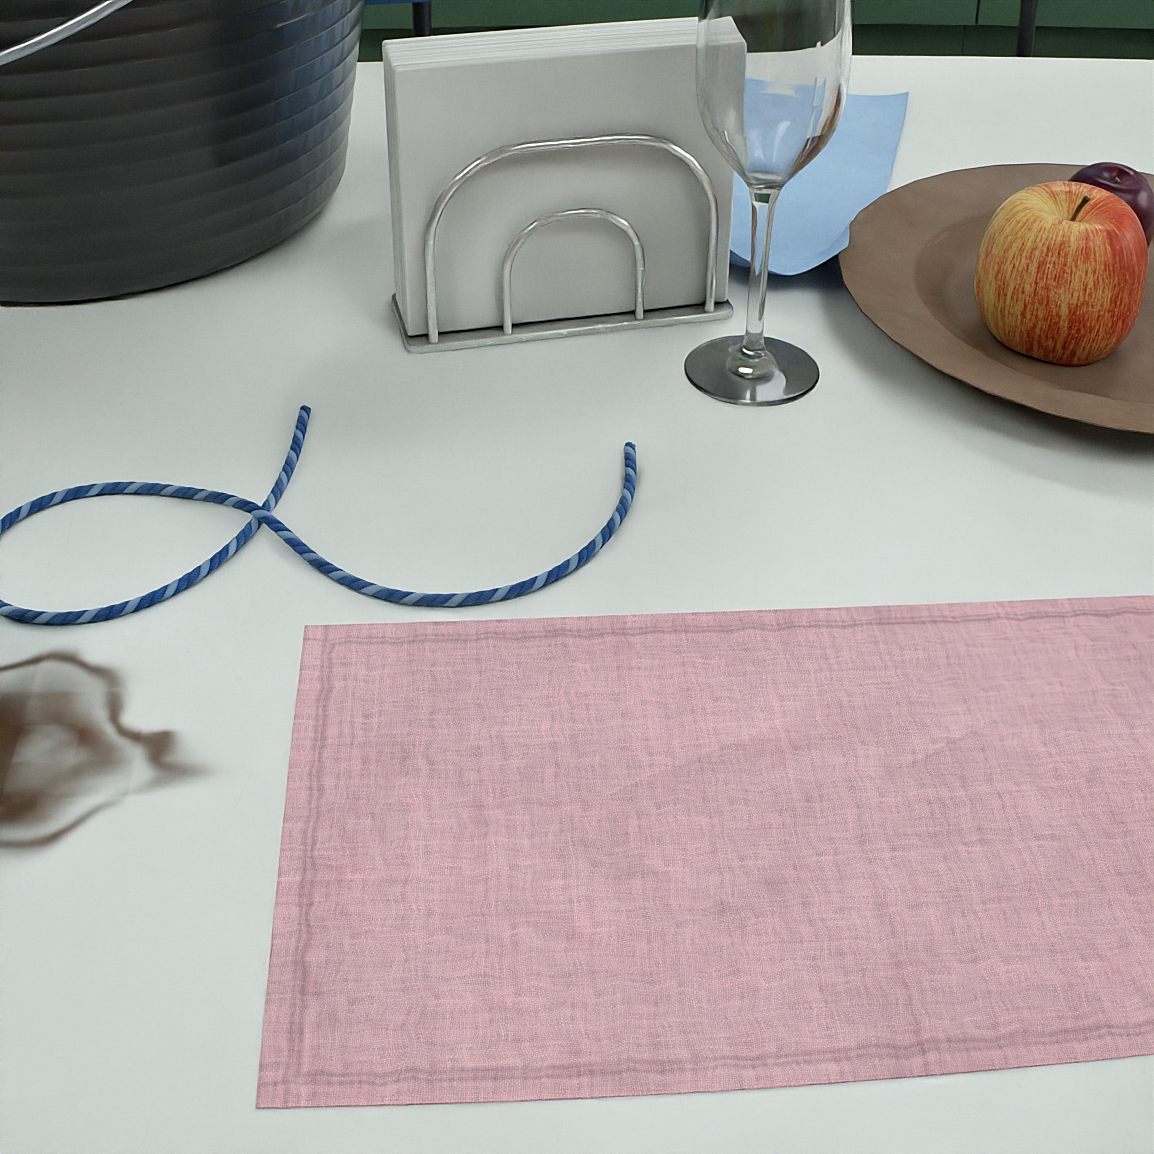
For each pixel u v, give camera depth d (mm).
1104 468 642
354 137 913
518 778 498
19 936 445
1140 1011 424
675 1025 422
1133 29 2975
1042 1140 392
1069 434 662
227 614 564
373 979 434
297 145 759
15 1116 396
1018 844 475
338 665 541
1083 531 606
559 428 663
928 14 2875
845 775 499
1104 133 933
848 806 489
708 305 734
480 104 661
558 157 683
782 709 524
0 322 737
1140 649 548
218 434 658
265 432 660
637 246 709
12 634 553
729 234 724
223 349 715
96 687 532
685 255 725
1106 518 613
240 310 745
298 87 737
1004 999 428
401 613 565
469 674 538
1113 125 944
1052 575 584
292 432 660
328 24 737
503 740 512
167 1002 427
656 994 431
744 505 619
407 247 691
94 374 698
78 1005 426
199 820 483
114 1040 417
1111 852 472
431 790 494
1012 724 518
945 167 885
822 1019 424
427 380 693
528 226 693
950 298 751
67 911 453
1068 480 634
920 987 432
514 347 717
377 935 447
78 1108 399
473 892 460
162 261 742
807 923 451
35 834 477
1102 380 692
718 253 728
